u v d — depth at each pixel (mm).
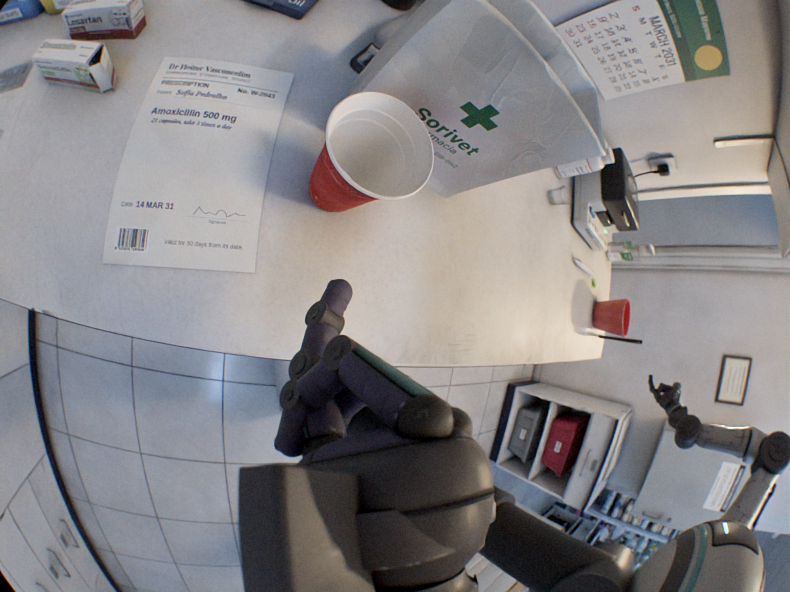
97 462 504
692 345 1130
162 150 155
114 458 568
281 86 208
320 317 103
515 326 429
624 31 235
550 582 168
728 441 223
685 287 1227
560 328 531
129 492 575
